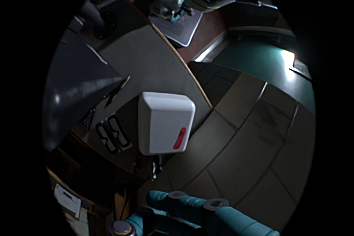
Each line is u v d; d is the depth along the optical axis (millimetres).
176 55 374
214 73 759
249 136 361
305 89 178
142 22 258
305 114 138
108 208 803
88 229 470
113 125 404
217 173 395
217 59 1049
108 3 145
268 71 477
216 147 463
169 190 514
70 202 372
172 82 424
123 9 194
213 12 953
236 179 320
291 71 290
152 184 627
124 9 196
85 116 302
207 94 696
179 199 99
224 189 334
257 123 352
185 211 83
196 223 71
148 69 363
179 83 437
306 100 171
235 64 788
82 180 696
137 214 97
